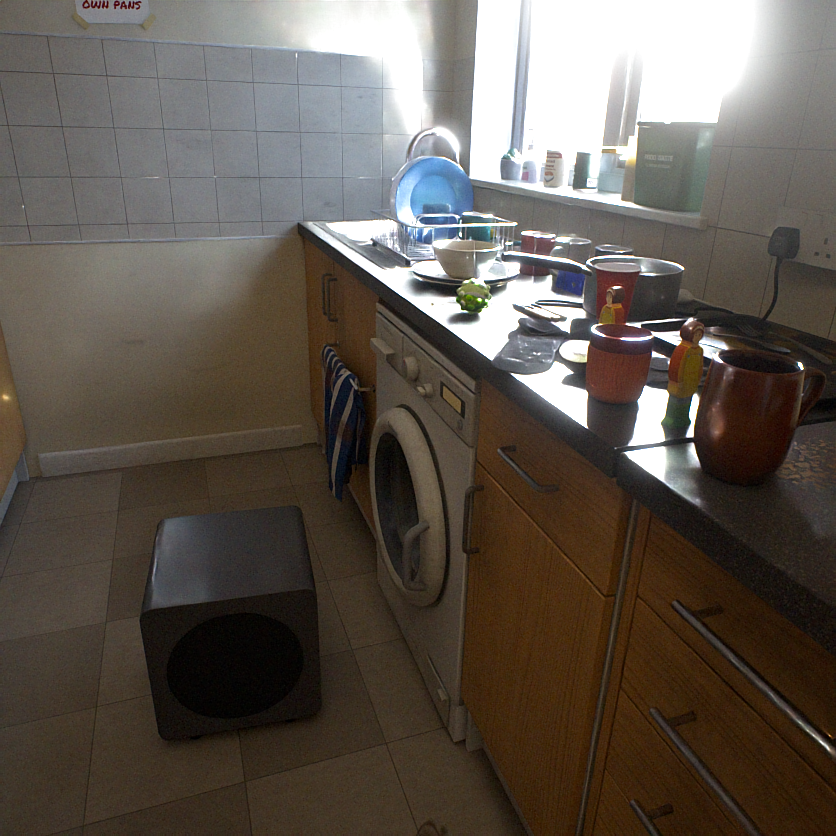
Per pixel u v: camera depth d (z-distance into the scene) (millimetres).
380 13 2319
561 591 937
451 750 1446
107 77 2130
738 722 664
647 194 1548
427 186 1900
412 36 2380
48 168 2169
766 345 1097
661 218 1475
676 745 690
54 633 1749
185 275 2429
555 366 1002
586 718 916
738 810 620
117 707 1532
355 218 2554
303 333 2656
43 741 1443
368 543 2163
